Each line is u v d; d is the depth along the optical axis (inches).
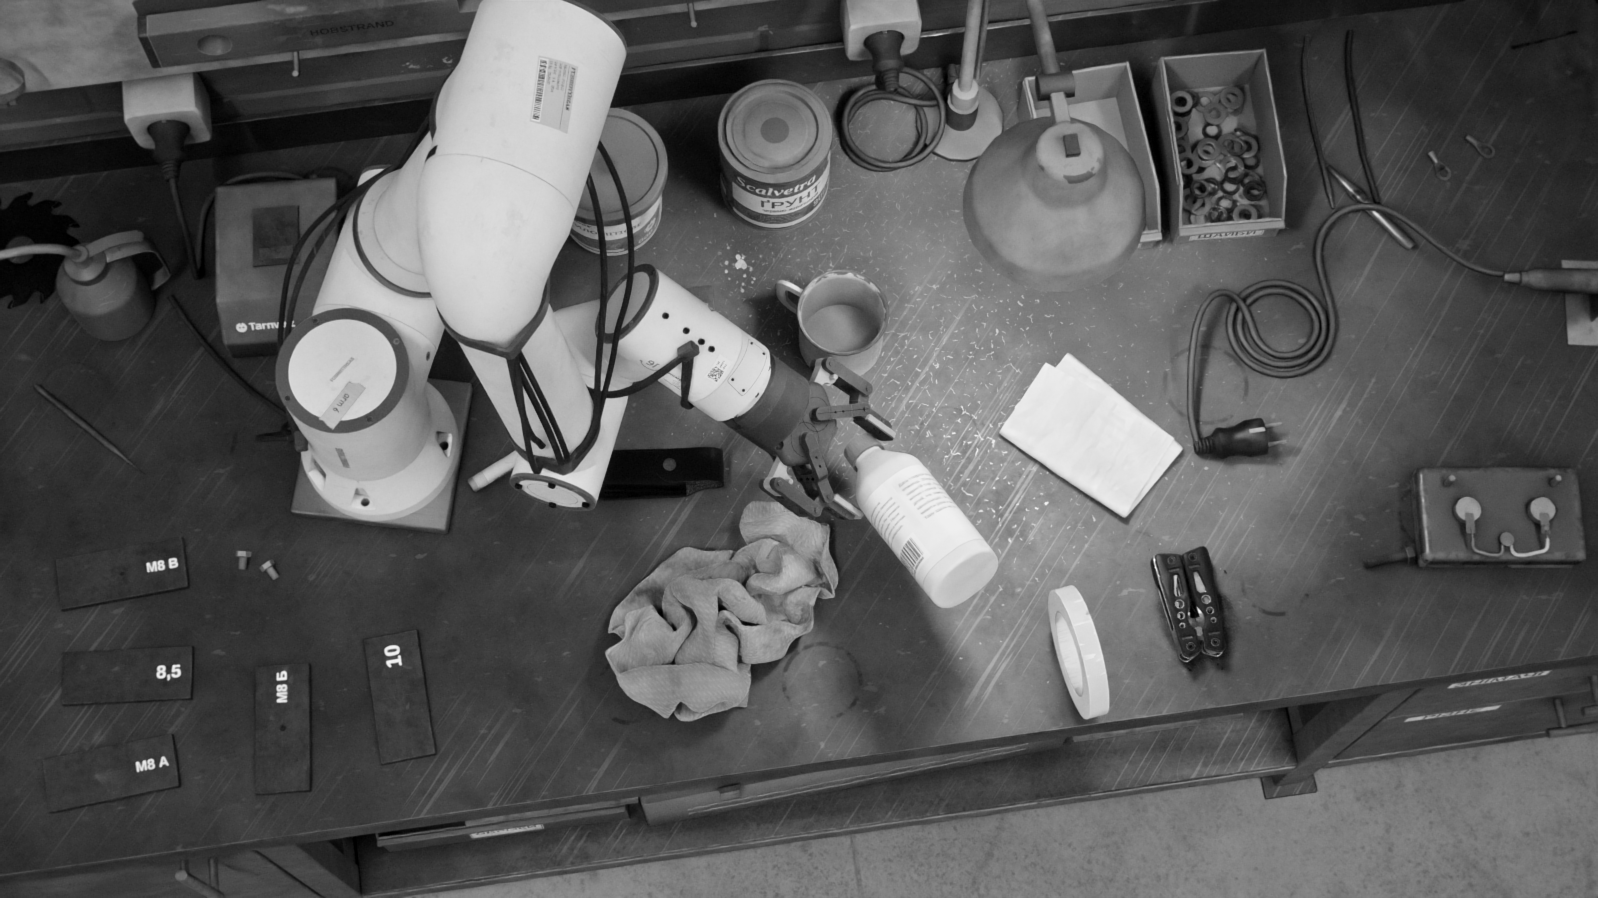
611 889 117.75
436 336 81.62
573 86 65.99
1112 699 84.75
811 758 84.05
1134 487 86.77
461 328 67.14
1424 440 87.88
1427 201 90.95
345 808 83.44
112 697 84.36
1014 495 87.16
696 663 83.21
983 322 89.32
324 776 83.80
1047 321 89.34
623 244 89.03
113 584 85.68
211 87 86.82
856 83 92.48
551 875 113.62
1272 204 90.15
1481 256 90.23
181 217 85.74
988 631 85.53
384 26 78.87
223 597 85.86
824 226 90.56
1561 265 90.12
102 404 88.20
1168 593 85.05
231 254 87.15
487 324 66.62
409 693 84.43
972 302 89.58
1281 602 85.90
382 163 91.35
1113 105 92.03
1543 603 85.91
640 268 78.39
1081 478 86.69
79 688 84.46
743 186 87.35
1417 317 89.43
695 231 90.48
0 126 87.55
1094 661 80.53
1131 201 71.78
